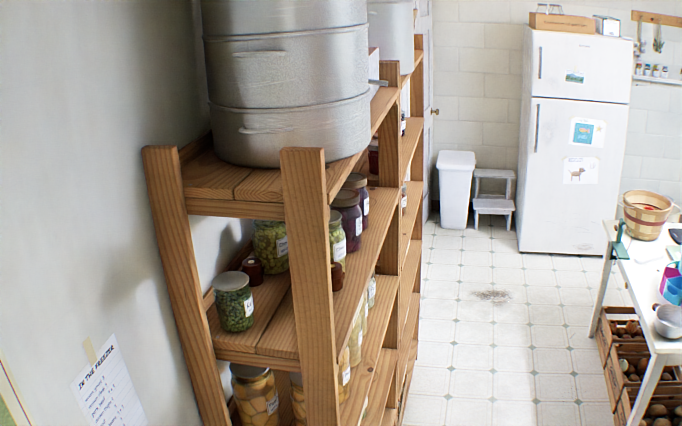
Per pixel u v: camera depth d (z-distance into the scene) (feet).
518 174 13.824
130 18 2.437
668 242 7.883
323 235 2.595
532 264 12.351
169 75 2.877
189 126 3.161
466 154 14.146
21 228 1.837
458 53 13.522
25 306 1.858
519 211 13.131
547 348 9.454
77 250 2.198
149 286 2.810
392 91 4.685
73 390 2.133
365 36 2.948
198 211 2.782
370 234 4.357
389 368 5.733
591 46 10.405
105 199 2.394
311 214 2.564
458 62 13.619
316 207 2.543
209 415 3.360
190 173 2.928
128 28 2.433
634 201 8.450
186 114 3.112
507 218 14.171
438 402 8.428
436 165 14.894
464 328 10.271
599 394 8.117
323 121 2.848
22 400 1.793
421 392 8.686
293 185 2.524
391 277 5.619
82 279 2.235
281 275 3.819
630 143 13.290
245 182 2.756
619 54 10.302
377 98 4.438
